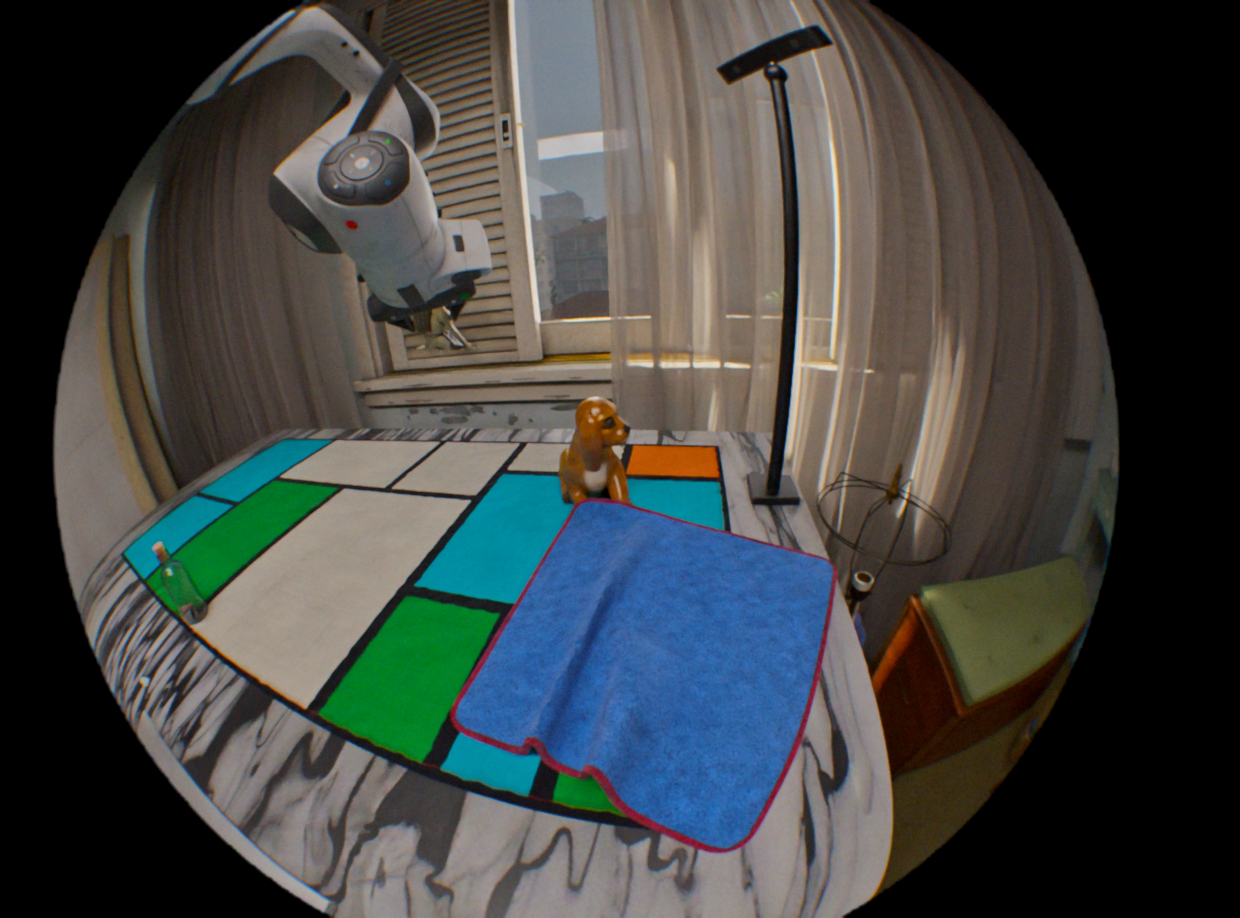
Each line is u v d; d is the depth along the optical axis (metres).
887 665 0.797
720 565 0.372
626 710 0.222
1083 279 0.346
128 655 0.204
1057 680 0.406
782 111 0.292
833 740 0.198
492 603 0.356
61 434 0.357
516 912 0.116
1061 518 0.844
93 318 0.537
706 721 0.229
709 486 0.515
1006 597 0.580
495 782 0.202
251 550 0.435
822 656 0.259
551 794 0.194
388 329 1.127
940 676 0.556
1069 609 0.393
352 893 0.098
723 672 0.263
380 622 0.333
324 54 0.172
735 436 0.655
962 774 0.484
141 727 0.106
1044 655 0.365
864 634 0.651
